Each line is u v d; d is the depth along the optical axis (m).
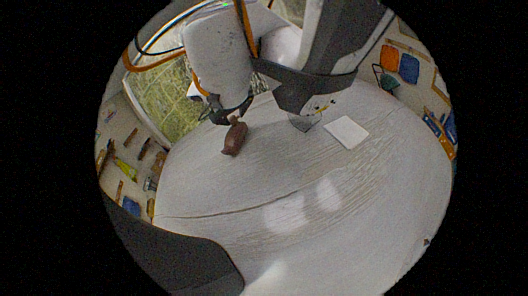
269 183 0.253
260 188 0.249
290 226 0.177
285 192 0.229
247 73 0.124
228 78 0.098
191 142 0.506
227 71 0.085
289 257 0.131
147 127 0.955
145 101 0.263
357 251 0.094
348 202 0.174
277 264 0.123
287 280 0.090
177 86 0.373
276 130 0.370
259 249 0.152
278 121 0.402
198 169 0.344
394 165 0.171
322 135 0.308
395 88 0.650
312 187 0.221
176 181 0.334
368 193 0.167
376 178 0.178
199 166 0.353
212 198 0.254
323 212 0.179
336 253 0.111
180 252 0.052
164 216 0.216
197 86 0.104
